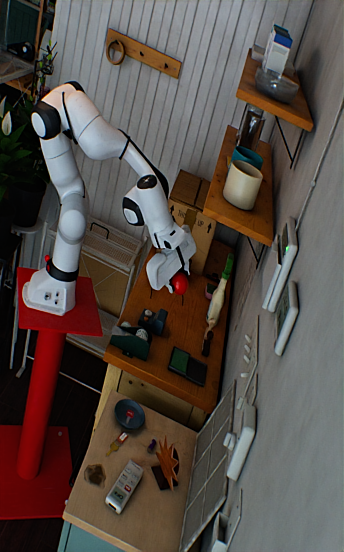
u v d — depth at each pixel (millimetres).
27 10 5951
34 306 1977
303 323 961
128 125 2758
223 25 2505
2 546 2118
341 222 897
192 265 2410
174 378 1782
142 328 1816
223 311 2243
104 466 1450
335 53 1450
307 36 2323
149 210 1572
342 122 1112
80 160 2876
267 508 855
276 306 1252
